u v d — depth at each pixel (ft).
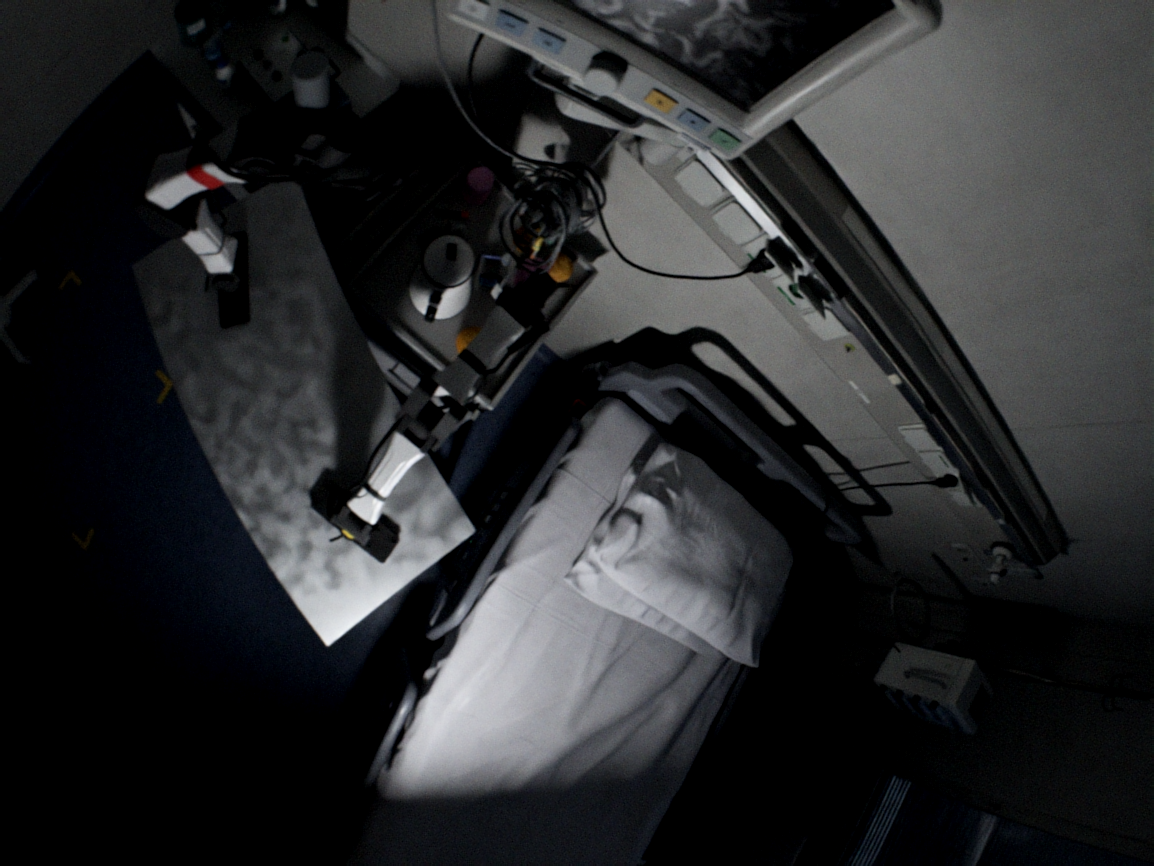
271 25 2.363
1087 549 4.665
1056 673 6.322
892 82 2.049
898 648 5.797
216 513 3.972
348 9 2.557
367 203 4.623
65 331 2.445
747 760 8.726
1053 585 5.723
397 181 1.798
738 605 4.626
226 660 3.822
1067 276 2.466
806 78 1.381
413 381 4.517
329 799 3.758
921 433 3.711
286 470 2.528
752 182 2.546
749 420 4.577
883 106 2.178
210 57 1.968
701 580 4.408
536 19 1.189
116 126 2.525
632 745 4.683
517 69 2.774
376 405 2.959
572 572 4.396
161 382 3.503
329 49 2.790
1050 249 2.391
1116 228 2.083
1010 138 2.011
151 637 3.152
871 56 1.252
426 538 3.142
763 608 4.893
